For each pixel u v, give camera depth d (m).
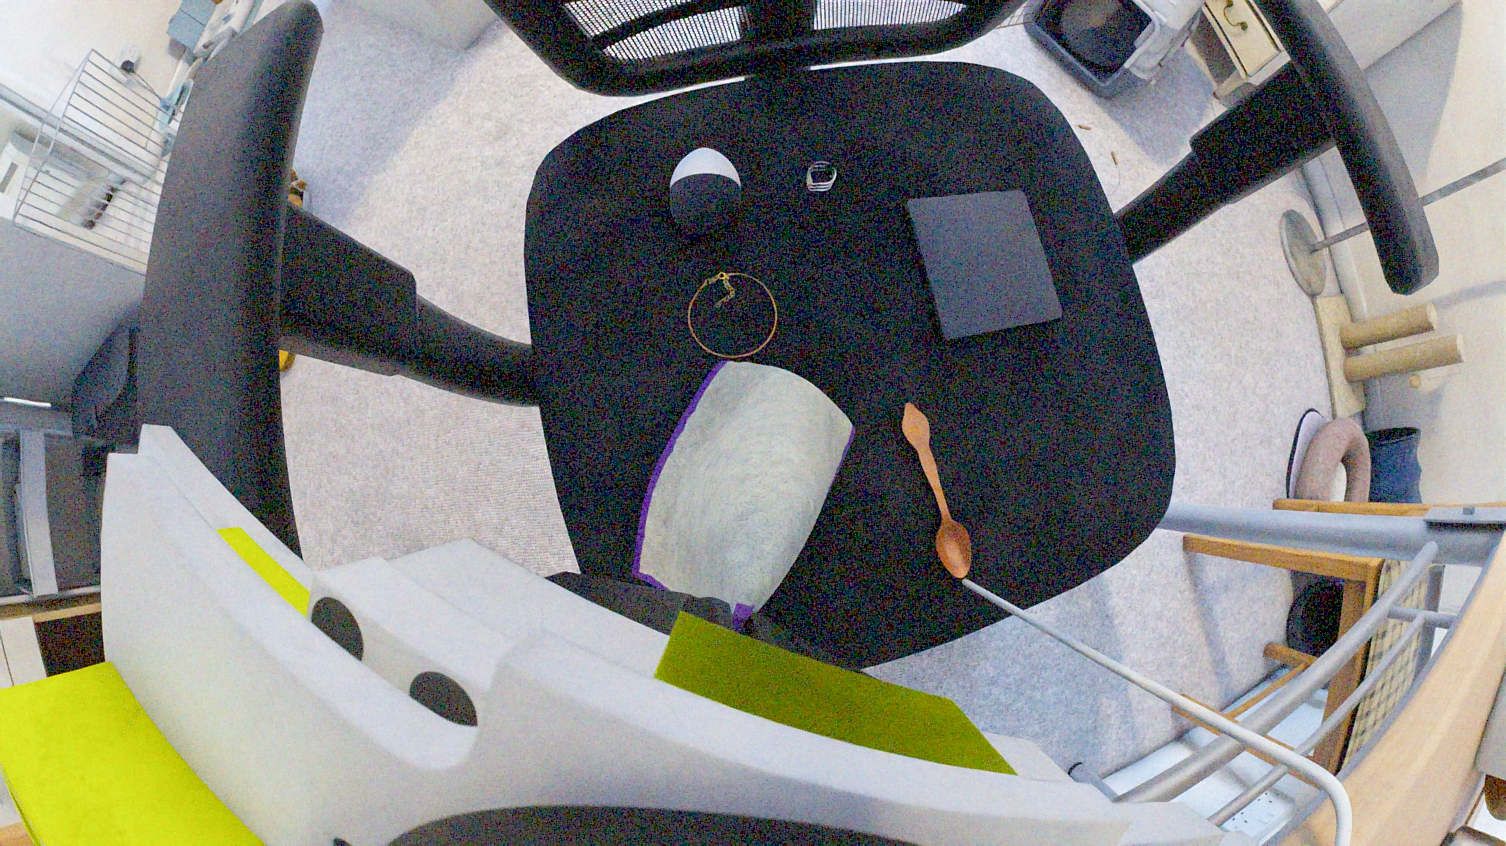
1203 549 0.705
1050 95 0.871
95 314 0.453
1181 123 0.882
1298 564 0.476
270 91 0.113
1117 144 0.862
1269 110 0.198
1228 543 0.642
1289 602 0.749
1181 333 0.815
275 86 0.115
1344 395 0.791
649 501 0.308
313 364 0.779
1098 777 0.648
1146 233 0.365
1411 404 0.632
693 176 0.288
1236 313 0.826
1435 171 0.425
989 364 0.324
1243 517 0.391
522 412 0.777
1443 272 0.475
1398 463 0.596
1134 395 0.327
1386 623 0.287
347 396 0.773
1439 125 0.364
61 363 0.442
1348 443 0.672
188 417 0.094
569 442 0.320
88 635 0.460
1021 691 0.734
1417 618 0.110
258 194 0.112
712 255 0.329
